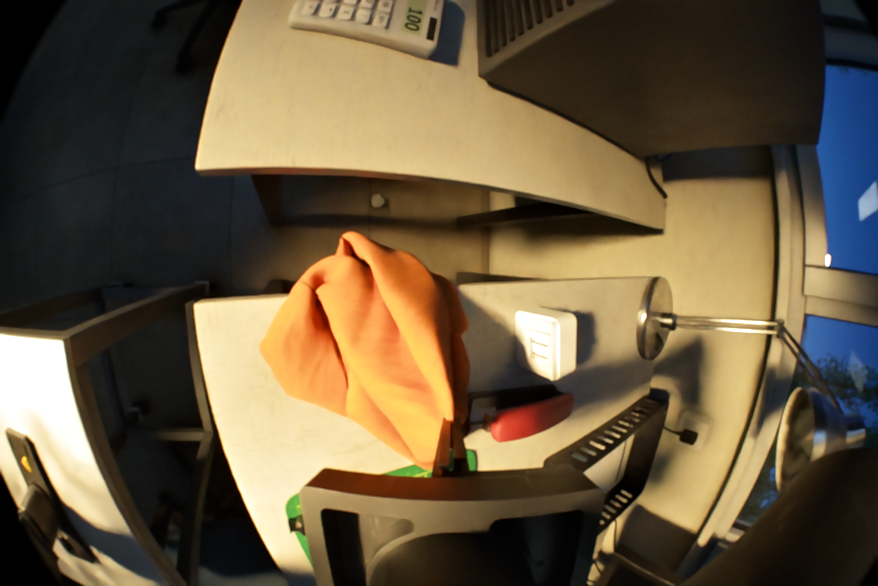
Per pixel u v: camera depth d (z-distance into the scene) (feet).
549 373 0.988
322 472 0.300
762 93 0.517
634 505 2.232
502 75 0.862
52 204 0.941
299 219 2.764
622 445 1.821
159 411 2.026
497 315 1.074
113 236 1.626
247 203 2.453
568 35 0.603
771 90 0.473
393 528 0.283
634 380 1.775
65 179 1.026
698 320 1.552
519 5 0.654
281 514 0.715
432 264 3.619
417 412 0.623
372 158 0.782
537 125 1.088
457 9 0.836
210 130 0.531
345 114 0.720
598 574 2.440
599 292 1.405
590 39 0.601
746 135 0.843
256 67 0.556
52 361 0.266
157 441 1.980
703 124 0.907
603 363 1.508
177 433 1.698
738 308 1.574
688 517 1.721
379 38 0.687
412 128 0.829
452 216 3.687
